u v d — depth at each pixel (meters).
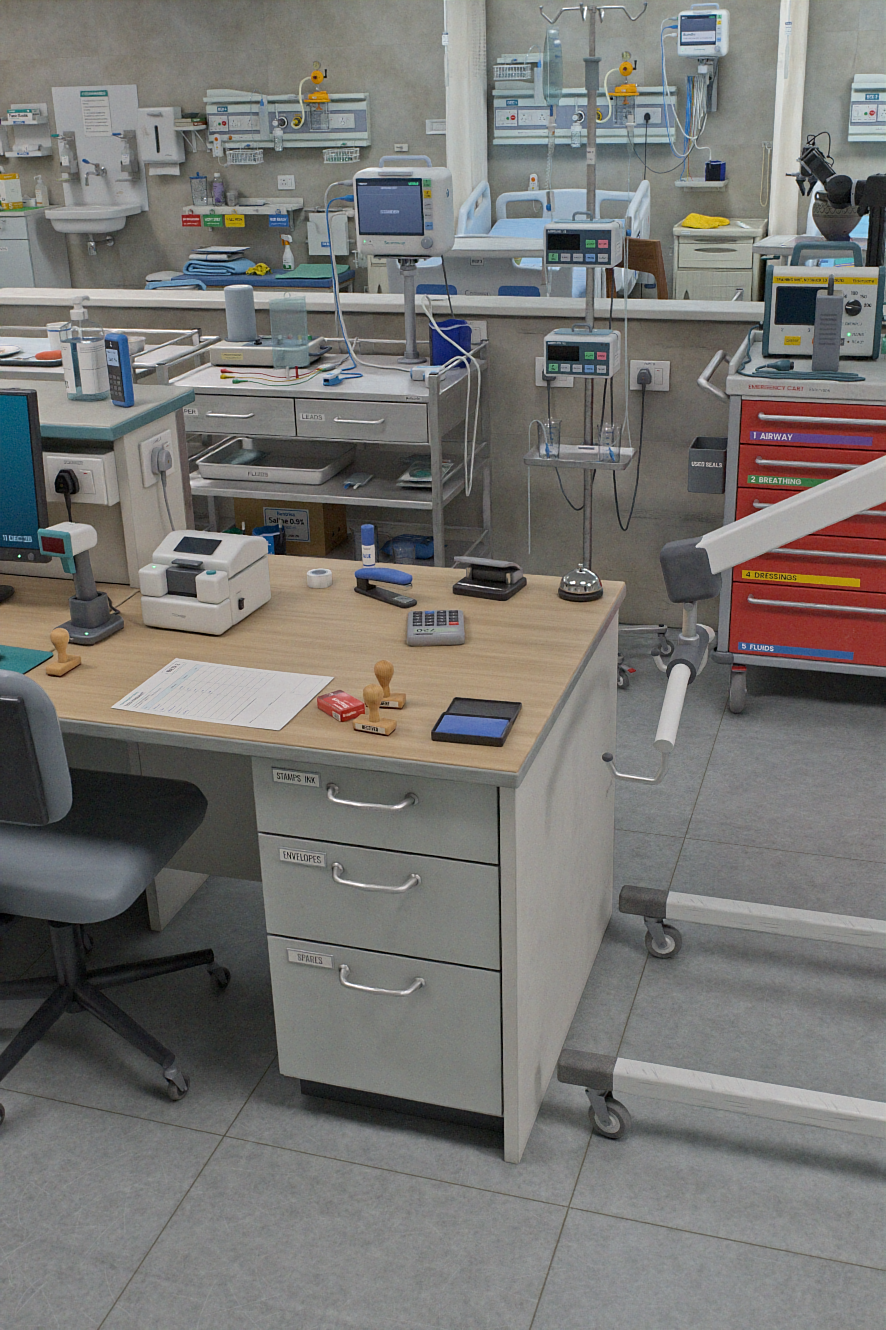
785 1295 2.062
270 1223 2.221
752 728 3.812
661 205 8.528
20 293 4.774
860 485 2.095
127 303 4.607
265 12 8.799
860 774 3.552
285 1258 2.154
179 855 2.893
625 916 2.994
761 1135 2.373
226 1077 2.549
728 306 4.114
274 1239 2.190
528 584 2.736
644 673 4.172
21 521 2.576
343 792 2.156
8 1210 2.259
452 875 2.153
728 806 3.420
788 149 7.855
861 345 3.668
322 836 2.199
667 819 3.370
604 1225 2.199
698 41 7.725
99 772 2.647
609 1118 2.354
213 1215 2.240
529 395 4.349
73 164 9.507
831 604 3.690
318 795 2.172
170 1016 2.719
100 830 2.442
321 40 8.762
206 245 9.505
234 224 9.145
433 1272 2.122
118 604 2.701
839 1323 2.012
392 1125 2.422
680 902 2.773
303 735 2.146
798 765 3.607
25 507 2.565
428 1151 2.361
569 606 2.620
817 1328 2.005
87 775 2.636
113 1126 2.436
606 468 3.848
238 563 2.546
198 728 2.179
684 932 2.933
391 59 8.679
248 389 3.966
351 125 8.839
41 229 9.509
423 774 2.071
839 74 7.965
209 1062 2.589
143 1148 2.385
